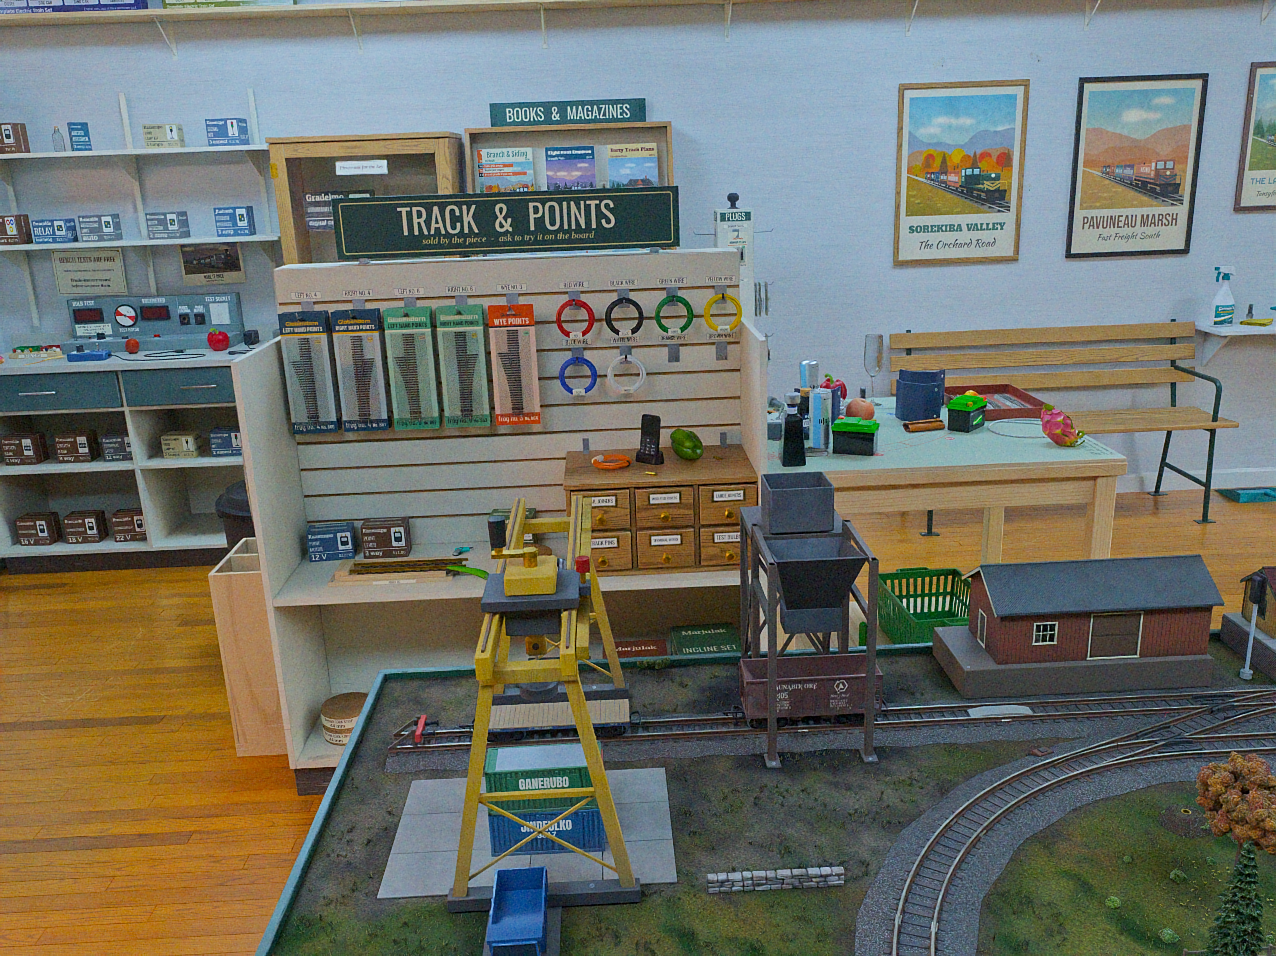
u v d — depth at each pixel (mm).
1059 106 4592
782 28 4459
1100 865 1136
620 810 1260
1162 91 4585
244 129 4368
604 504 2640
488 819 1170
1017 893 1098
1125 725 1400
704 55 4477
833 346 4850
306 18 4377
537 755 1182
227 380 4293
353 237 2824
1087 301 4838
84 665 3657
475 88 4479
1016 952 1017
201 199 4562
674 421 2928
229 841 2654
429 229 2825
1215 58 4561
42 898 2467
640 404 2910
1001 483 2666
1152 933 1035
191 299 4591
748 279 4417
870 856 1164
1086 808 1235
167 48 4388
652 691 1547
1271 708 1411
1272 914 1055
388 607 3070
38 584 4418
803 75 4515
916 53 4508
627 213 2834
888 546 4500
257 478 2576
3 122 4444
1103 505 2677
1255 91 4600
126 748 3109
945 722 1415
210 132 4320
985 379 4814
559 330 2844
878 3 4446
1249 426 5038
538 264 2793
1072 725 1403
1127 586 1490
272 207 4582
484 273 2794
